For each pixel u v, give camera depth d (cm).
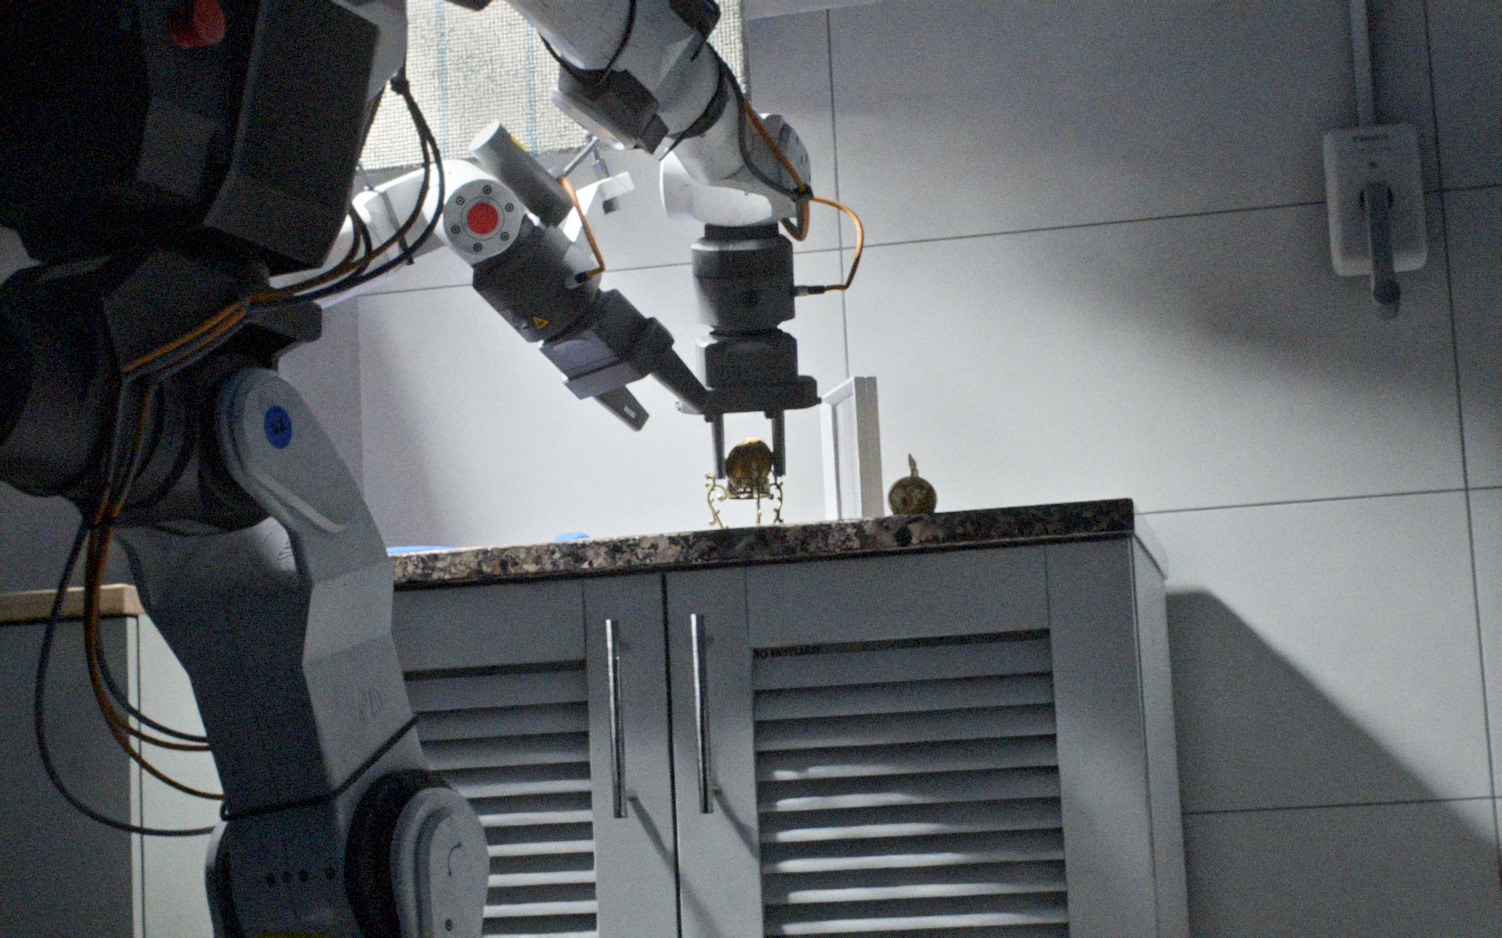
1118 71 275.5
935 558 228.5
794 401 234.5
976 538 226.4
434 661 236.9
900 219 278.5
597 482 282.0
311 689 190.7
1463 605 261.9
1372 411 266.0
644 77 201.7
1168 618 267.8
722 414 234.0
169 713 249.5
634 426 236.2
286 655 190.5
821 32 282.7
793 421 278.3
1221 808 264.5
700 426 280.4
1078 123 275.7
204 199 182.1
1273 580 266.0
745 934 228.1
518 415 284.7
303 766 192.4
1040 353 273.7
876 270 278.4
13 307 171.5
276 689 191.7
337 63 190.0
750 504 278.2
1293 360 268.2
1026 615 226.3
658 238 283.8
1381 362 266.3
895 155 279.4
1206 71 273.5
